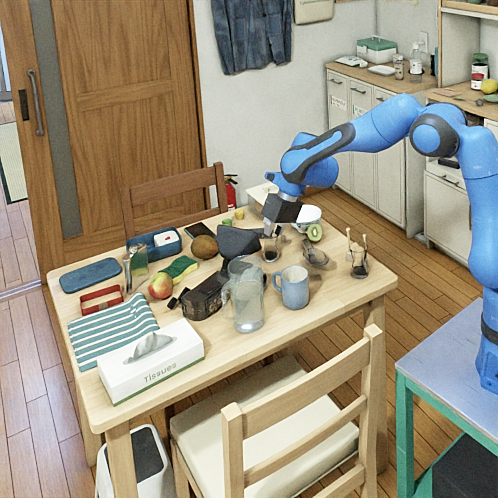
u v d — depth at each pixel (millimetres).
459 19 2979
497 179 1358
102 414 1303
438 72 2974
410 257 3043
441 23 2912
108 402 1335
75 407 2188
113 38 2954
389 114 1469
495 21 2983
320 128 3738
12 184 4113
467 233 2810
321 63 3666
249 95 3415
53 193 2901
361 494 1520
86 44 2886
